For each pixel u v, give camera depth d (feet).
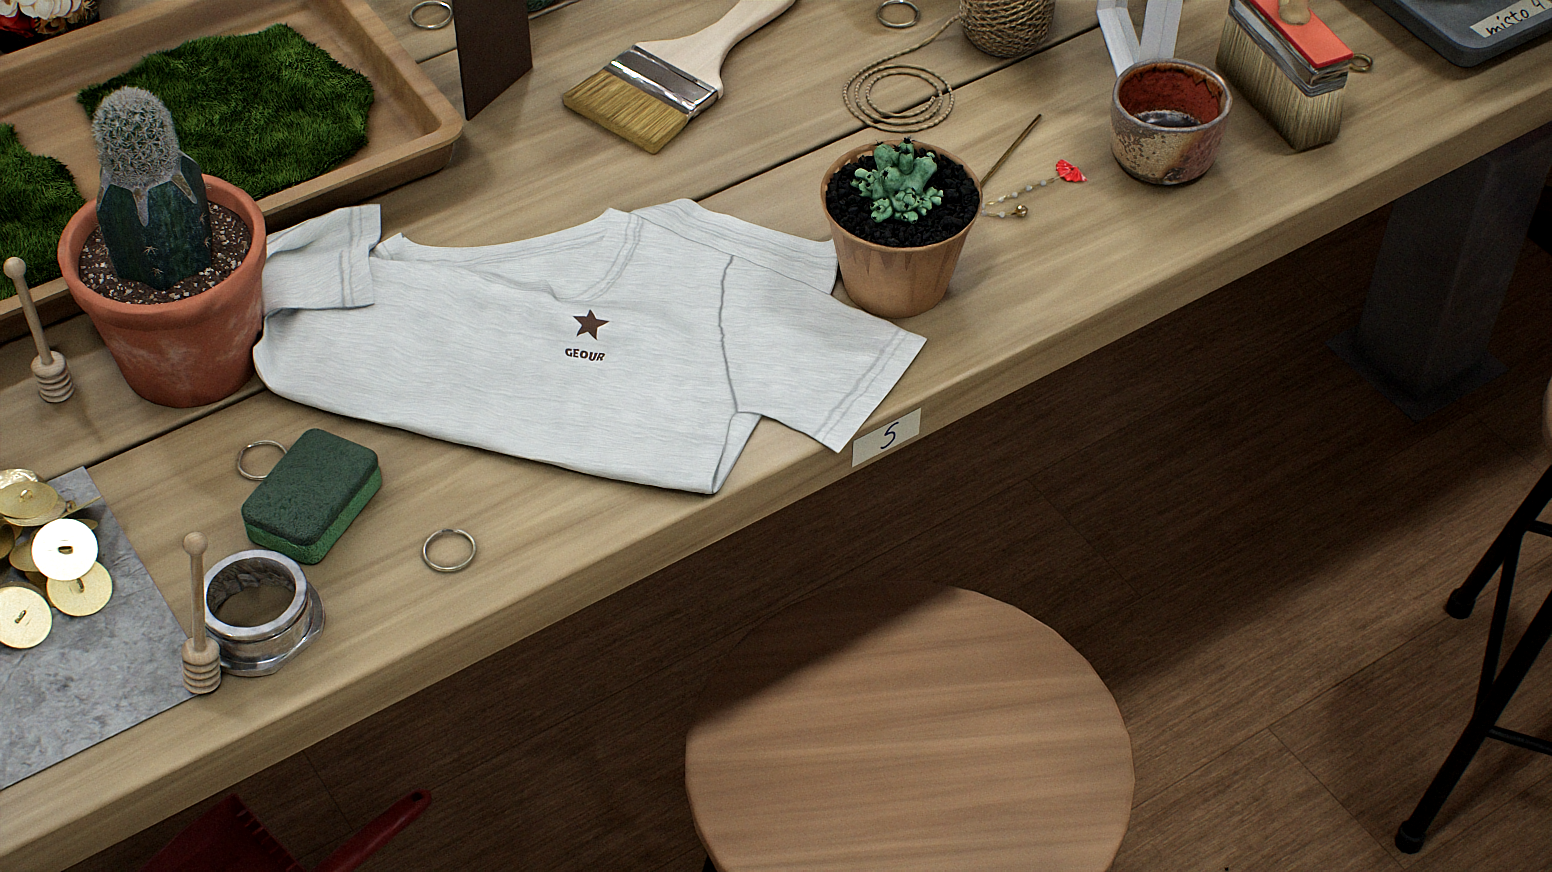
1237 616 7.262
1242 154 4.987
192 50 5.117
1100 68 5.182
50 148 4.936
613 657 7.138
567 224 4.822
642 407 4.444
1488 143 5.160
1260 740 6.944
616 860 6.648
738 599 7.295
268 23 5.231
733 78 5.149
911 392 4.503
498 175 4.925
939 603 5.390
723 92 5.116
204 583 4.047
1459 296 7.529
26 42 5.118
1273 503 7.579
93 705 3.983
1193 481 7.642
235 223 4.392
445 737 6.933
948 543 7.455
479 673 7.093
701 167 4.946
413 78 4.963
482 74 5.008
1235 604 7.294
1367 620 7.254
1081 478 7.647
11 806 3.848
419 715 6.986
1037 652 5.296
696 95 5.054
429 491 4.323
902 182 4.477
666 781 6.832
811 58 5.199
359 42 5.131
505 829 6.716
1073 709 5.189
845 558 7.411
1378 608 7.287
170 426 4.435
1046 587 7.336
